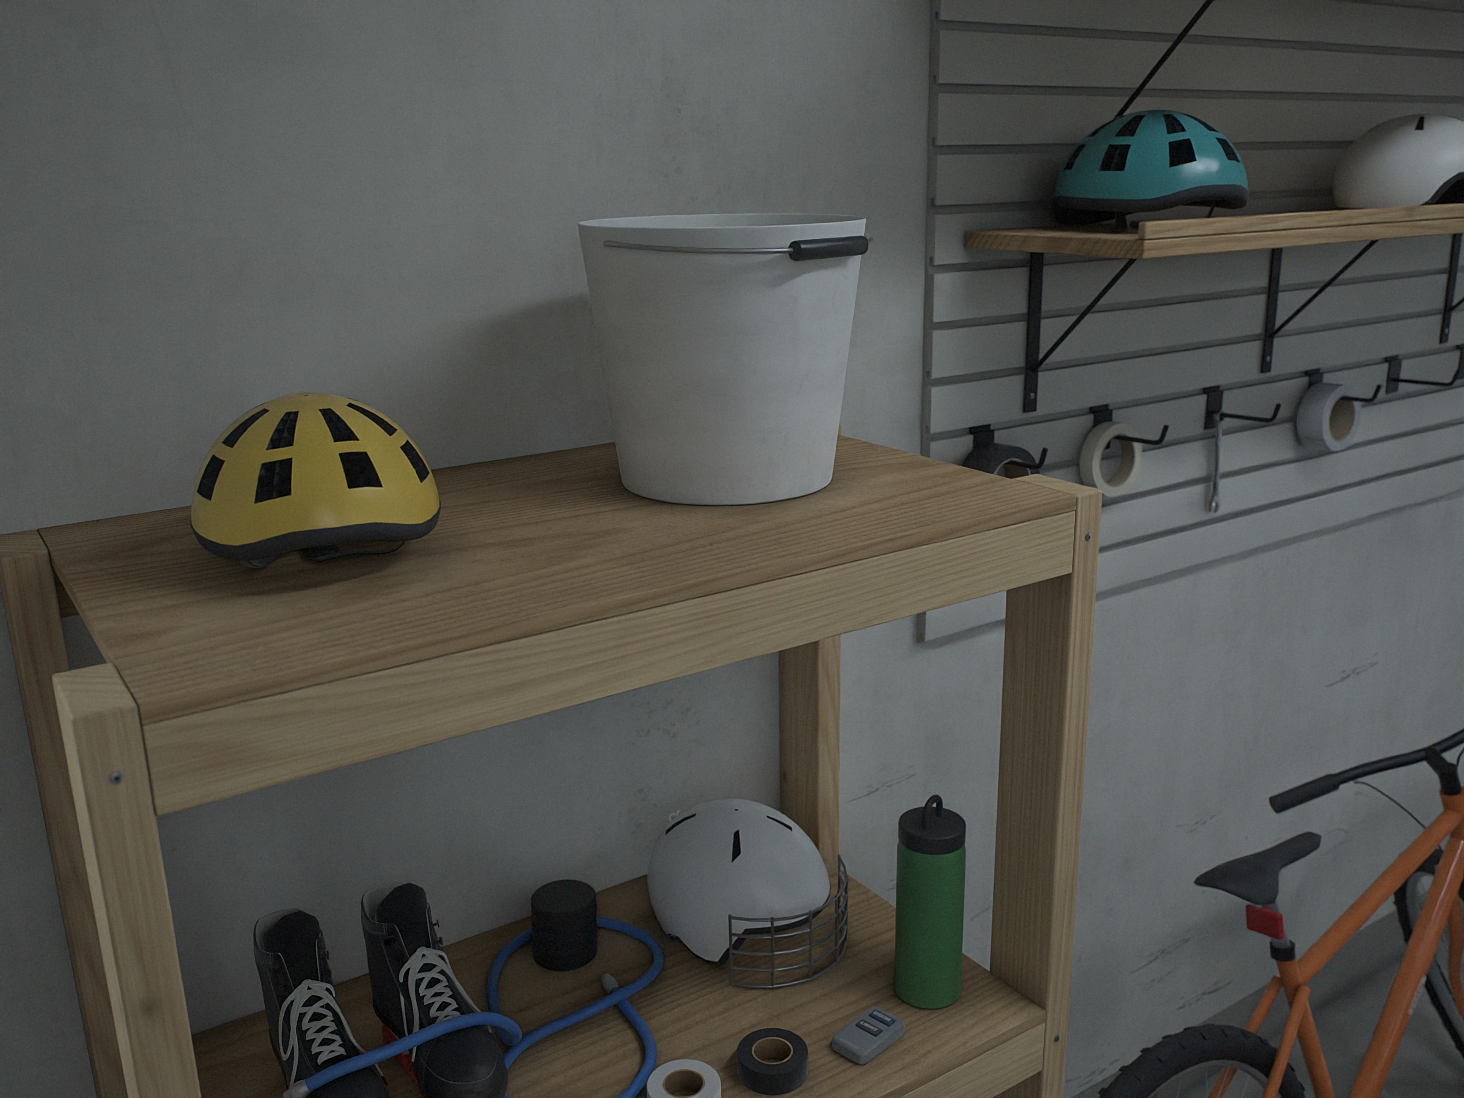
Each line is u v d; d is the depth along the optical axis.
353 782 1.441
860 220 1.217
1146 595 2.169
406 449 1.069
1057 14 1.742
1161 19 1.855
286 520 0.981
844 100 1.604
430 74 1.313
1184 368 2.060
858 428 1.735
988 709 2.010
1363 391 2.363
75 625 1.242
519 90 1.369
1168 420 2.066
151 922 0.839
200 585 1.029
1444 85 2.290
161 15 1.167
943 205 1.706
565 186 1.423
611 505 1.246
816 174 1.605
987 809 2.063
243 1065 1.349
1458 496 2.688
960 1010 1.418
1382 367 2.381
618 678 1.001
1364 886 2.843
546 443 1.481
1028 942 1.422
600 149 1.436
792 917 1.438
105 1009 1.250
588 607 0.971
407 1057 1.324
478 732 1.515
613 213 1.463
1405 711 2.768
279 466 0.998
